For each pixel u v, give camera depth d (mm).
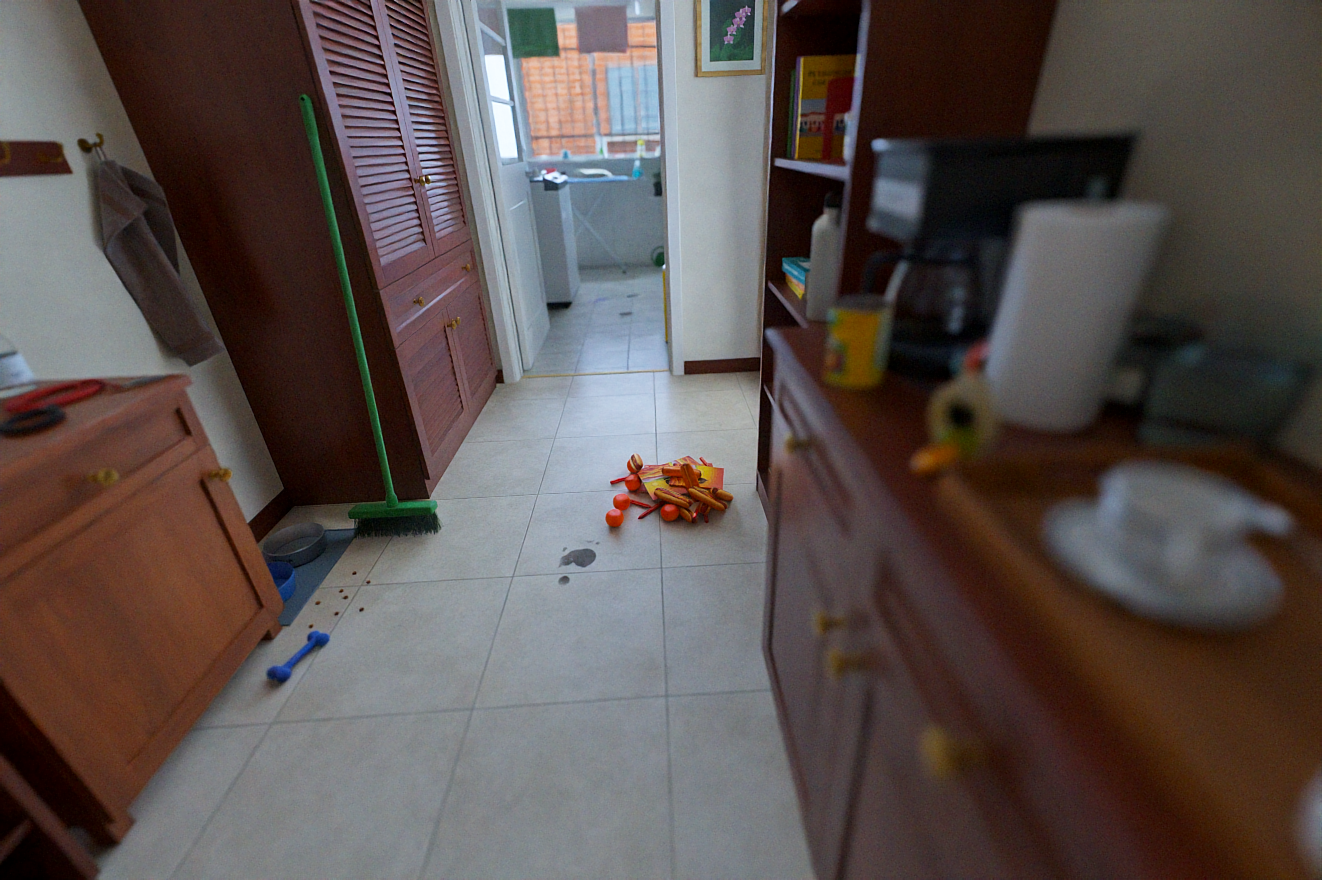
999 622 394
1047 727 326
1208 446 506
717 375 3138
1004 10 883
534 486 2184
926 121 945
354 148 1704
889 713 578
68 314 1367
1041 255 585
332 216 1621
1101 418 658
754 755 1211
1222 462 508
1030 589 393
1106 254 553
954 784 452
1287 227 585
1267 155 601
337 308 1801
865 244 1030
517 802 1143
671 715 1300
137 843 1110
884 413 688
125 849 1102
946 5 876
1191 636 369
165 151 1591
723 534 1881
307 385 1912
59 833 959
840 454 689
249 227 1685
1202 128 667
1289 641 364
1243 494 504
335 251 1646
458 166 2599
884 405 708
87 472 1052
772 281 1733
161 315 1577
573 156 5543
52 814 949
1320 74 554
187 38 1481
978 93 931
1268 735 310
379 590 1701
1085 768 304
